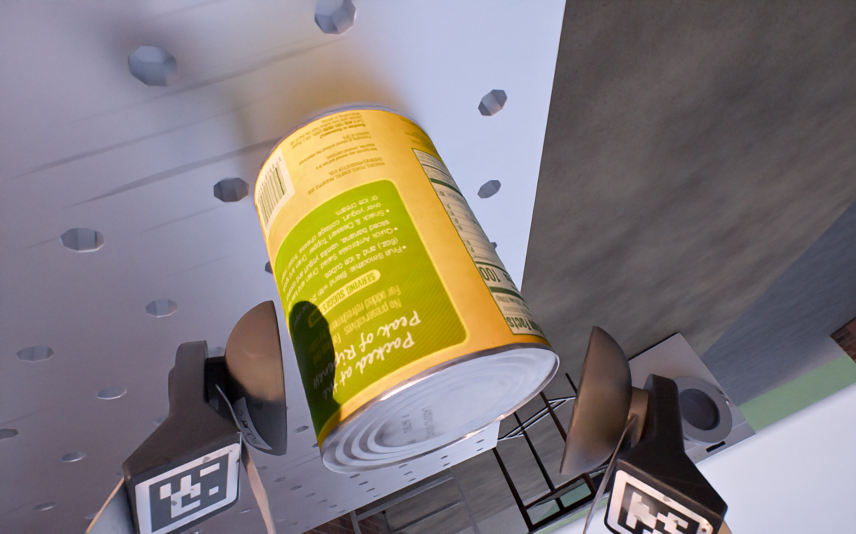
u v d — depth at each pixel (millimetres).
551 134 1328
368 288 132
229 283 220
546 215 1644
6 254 165
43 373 219
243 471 412
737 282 3207
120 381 246
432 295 129
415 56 166
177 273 203
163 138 154
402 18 154
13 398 225
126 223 174
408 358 119
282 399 112
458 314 126
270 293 237
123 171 158
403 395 123
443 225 146
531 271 1928
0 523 317
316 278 141
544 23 176
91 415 260
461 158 214
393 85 172
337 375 127
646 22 1145
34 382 222
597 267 2145
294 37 145
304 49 149
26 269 173
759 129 1742
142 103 143
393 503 3478
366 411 118
